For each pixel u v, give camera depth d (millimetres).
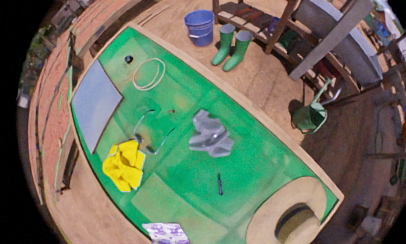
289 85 1165
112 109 400
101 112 398
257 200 363
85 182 925
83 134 378
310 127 888
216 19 1230
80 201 831
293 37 1019
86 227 694
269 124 393
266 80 1170
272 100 1133
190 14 953
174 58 458
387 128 1050
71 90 700
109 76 454
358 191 877
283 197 348
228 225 344
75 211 740
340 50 560
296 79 1128
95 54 1326
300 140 1062
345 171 973
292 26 723
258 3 1467
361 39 455
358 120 1096
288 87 1160
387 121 1083
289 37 961
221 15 1135
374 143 1011
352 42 413
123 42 496
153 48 473
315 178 365
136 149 371
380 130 1037
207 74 424
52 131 597
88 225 724
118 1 1074
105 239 714
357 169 960
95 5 1372
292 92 1151
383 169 872
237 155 393
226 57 1217
